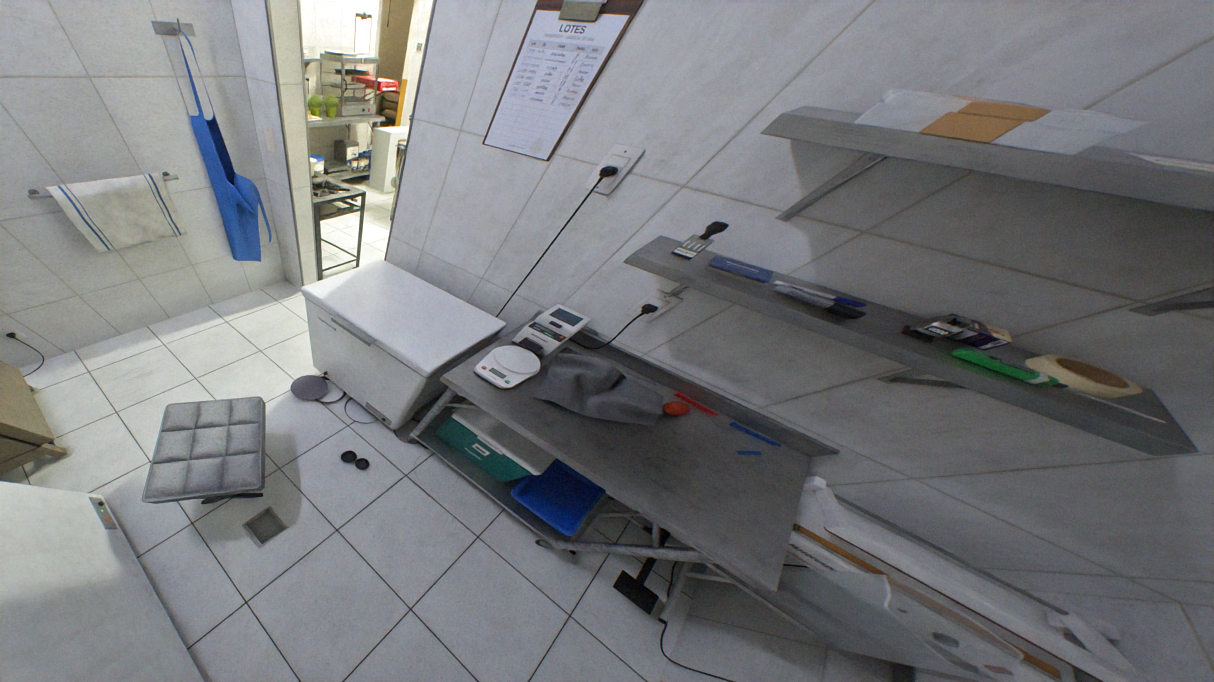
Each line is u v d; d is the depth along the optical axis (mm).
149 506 1404
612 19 641
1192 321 460
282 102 1423
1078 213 466
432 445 1531
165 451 1184
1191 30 366
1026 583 754
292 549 1328
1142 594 647
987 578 797
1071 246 483
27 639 660
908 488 791
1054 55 416
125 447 1581
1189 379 486
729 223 712
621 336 1038
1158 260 450
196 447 1204
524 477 1393
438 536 1399
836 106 540
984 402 630
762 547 701
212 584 1230
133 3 1112
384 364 1222
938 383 605
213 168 1621
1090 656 569
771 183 637
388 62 6240
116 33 1140
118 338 2083
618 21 637
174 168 1565
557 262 1027
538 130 838
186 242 1891
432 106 985
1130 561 631
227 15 1273
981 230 523
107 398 1767
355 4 3129
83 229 1464
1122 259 465
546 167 882
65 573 871
